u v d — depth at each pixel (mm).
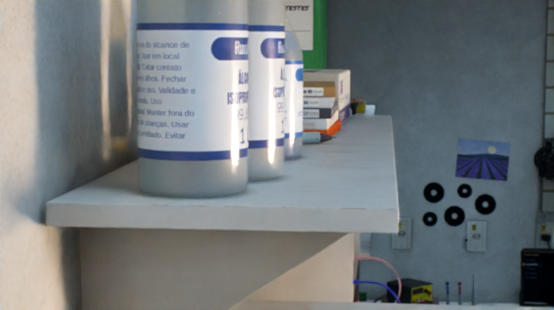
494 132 4268
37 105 802
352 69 4293
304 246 892
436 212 4318
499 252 4312
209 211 801
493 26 4228
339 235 889
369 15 4266
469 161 4286
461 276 4334
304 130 1330
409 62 4270
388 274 4360
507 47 4231
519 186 4279
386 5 4257
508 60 4236
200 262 901
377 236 4349
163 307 908
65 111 873
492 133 4269
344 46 4287
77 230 912
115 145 1037
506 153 4270
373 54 4280
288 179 953
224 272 900
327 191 878
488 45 4237
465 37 4242
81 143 921
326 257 1891
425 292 4190
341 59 4293
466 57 4249
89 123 945
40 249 814
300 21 1881
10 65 743
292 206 797
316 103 1332
